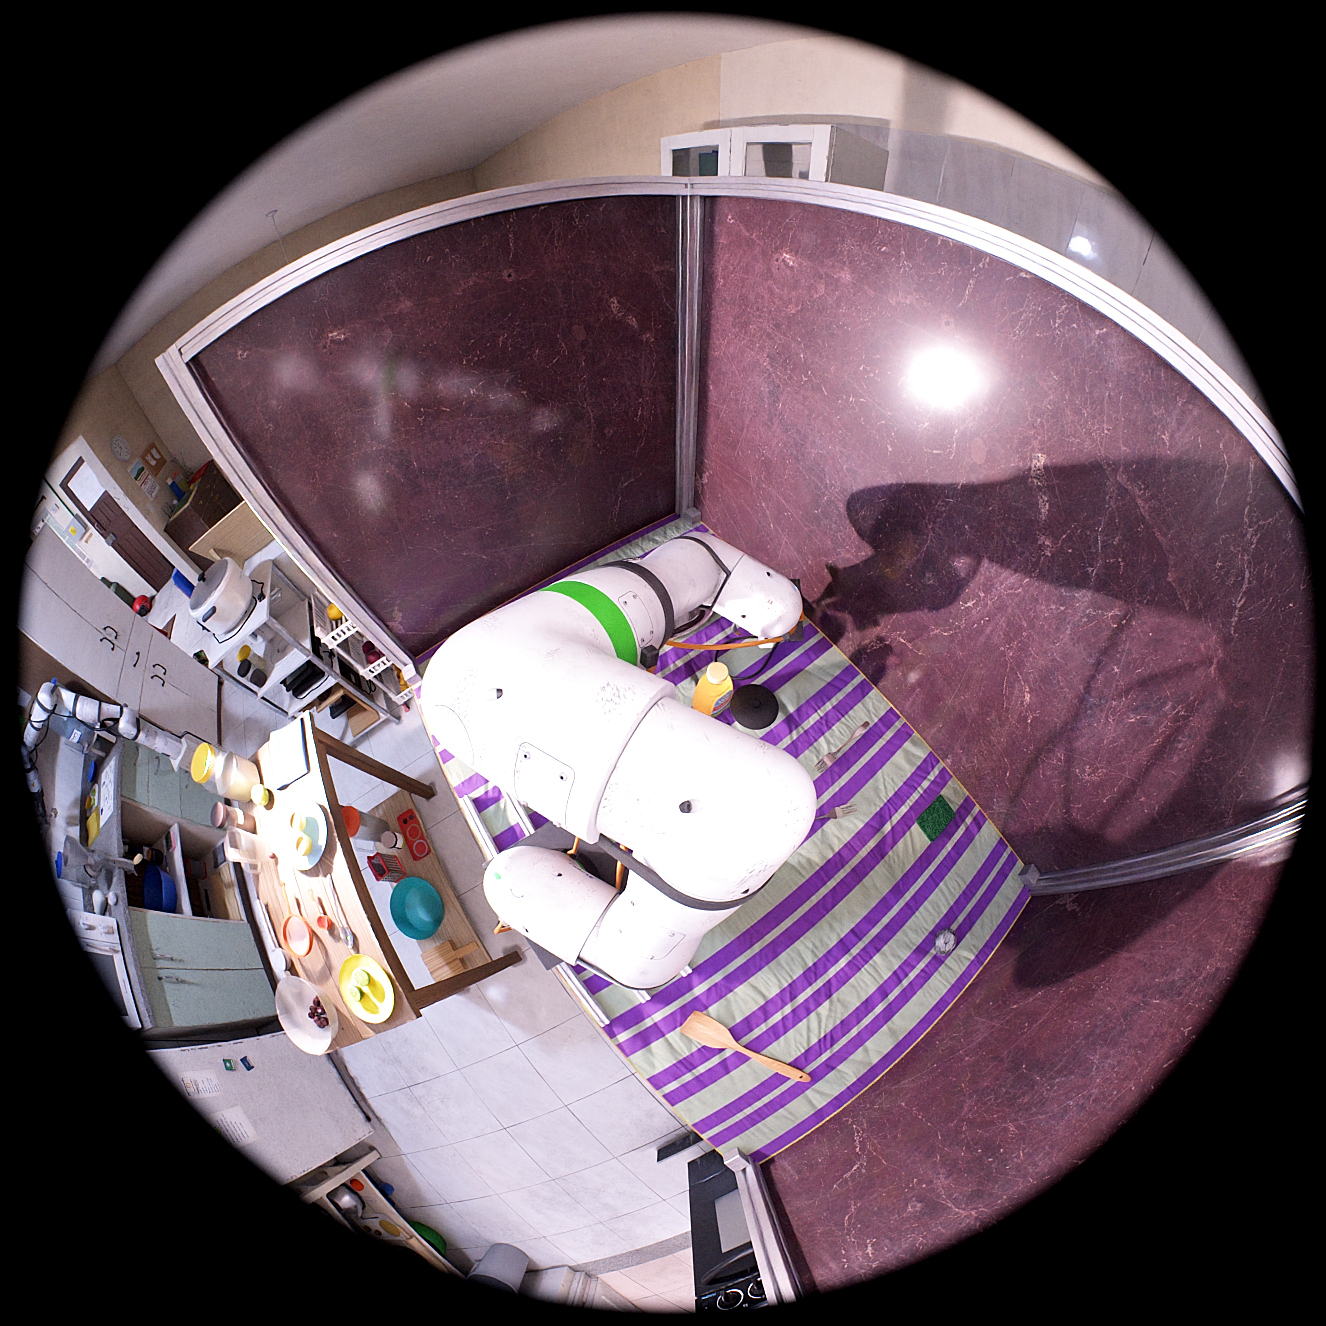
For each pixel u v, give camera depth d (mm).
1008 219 408
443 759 858
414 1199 536
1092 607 389
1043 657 502
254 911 1214
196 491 1935
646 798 223
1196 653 247
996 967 554
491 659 249
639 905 305
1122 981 246
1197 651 244
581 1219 627
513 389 651
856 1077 507
